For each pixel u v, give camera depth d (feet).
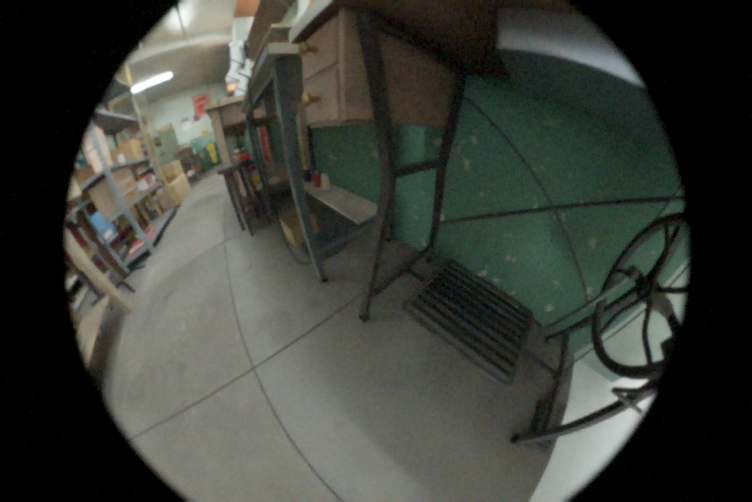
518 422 0.828
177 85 5.367
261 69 0.744
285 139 1.069
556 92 0.387
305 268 2.416
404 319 1.847
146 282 1.787
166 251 2.610
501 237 1.612
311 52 0.496
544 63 0.238
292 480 0.548
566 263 1.097
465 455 0.728
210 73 6.932
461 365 1.402
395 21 0.399
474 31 0.361
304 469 0.653
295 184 1.336
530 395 0.993
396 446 0.873
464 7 0.223
